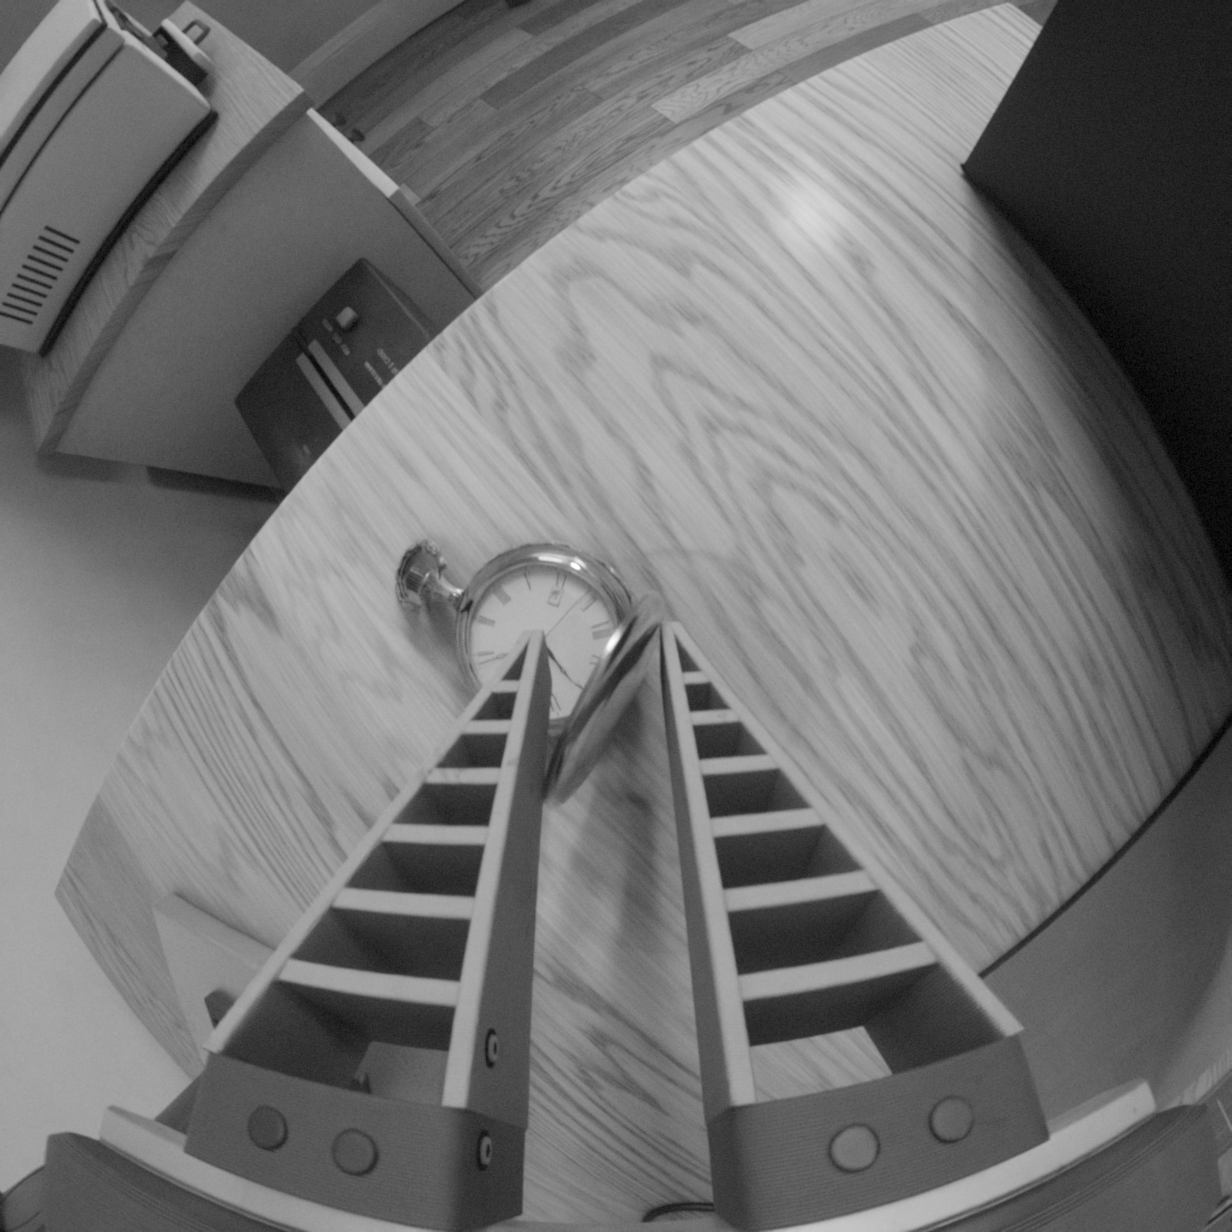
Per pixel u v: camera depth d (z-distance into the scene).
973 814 0.124
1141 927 0.113
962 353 0.116
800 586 0.127
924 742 0.125
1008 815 0.123
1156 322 0.086
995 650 0.121
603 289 0.127
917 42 0.105
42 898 0.198
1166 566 0.111
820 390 0.122
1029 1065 0.121
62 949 0.190
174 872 0.165
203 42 0.290
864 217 0.116
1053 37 0.052
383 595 0.141
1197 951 0.109
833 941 0.062
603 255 0.126
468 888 0.069
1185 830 0.110
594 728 0.088
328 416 0.470
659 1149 0.145
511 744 0.078
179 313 0.387
